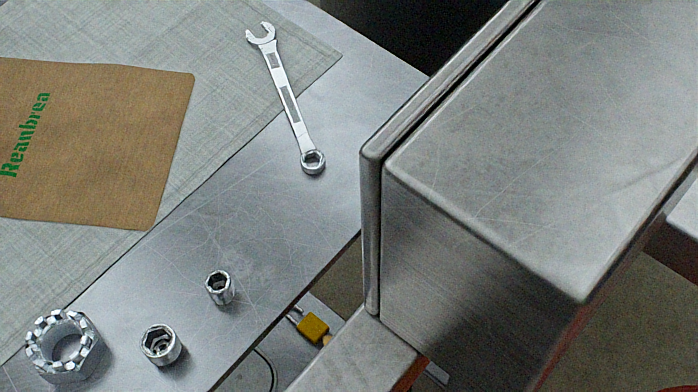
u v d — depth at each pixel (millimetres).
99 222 638
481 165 317
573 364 1482
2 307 604
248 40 726
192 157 669
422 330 432
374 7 960
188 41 735
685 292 1549
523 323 332
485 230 303
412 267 375
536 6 362
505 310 336
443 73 342
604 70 340
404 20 955
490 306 344
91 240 631
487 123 328
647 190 309
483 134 325
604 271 293
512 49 348
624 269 408
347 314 1546
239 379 1275
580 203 307
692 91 333
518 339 348
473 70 344
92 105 695
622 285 1560
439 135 326
